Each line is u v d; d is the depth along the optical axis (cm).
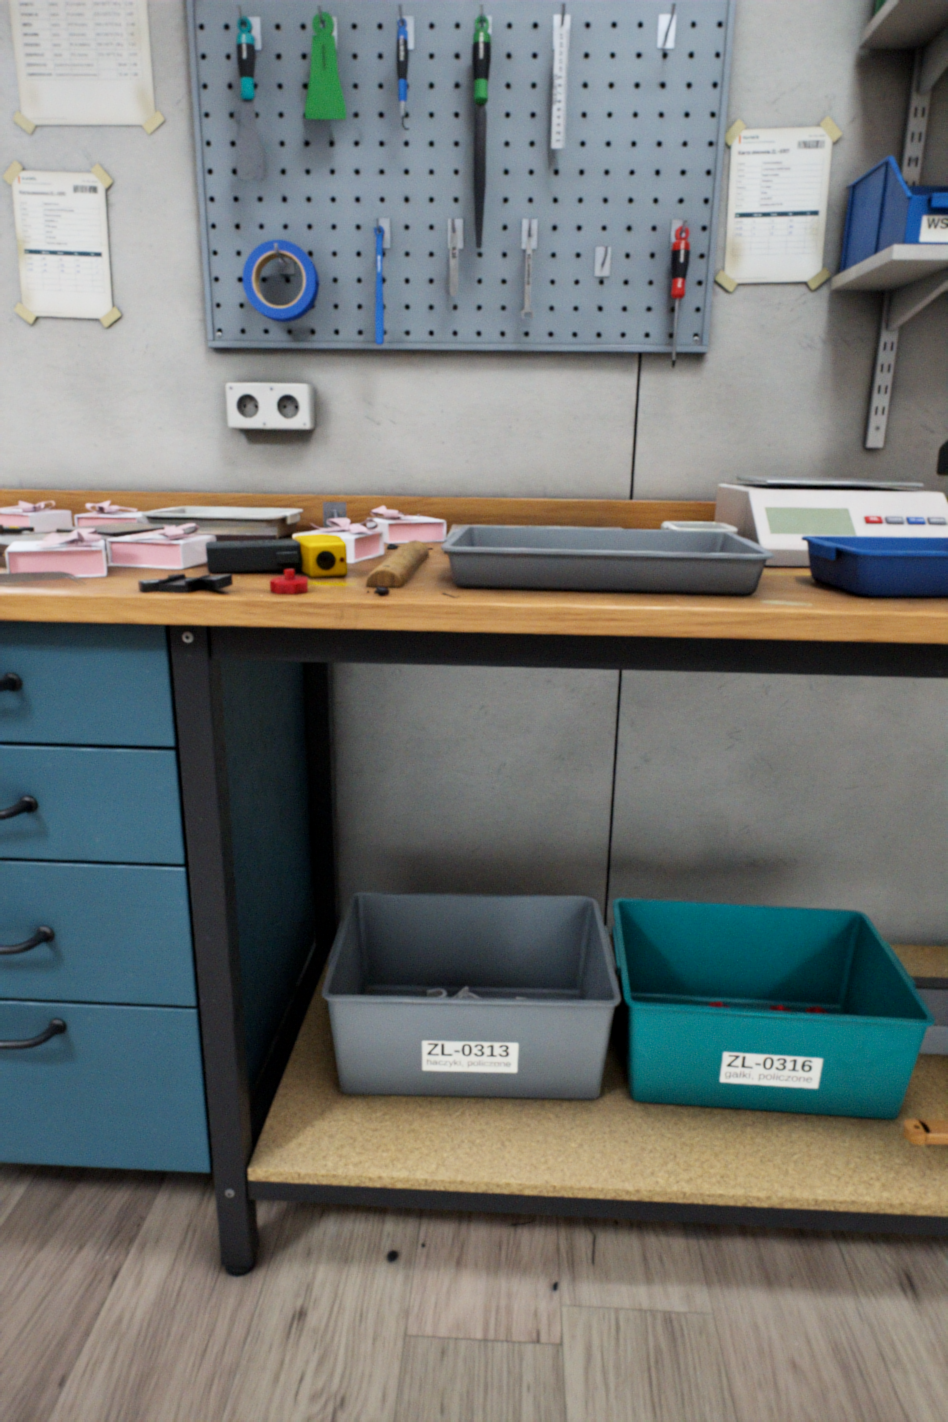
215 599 90.3
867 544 107.1
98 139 142.2
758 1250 124.8
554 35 133.7
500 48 134.6
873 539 107.1
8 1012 110.2
